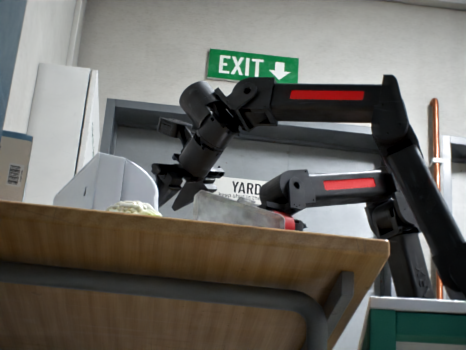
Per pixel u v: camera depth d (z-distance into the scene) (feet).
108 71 11.967
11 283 4.284
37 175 8.339
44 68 8.782
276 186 5.744
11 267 3.991
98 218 3.731
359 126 11.960
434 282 11.189
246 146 12.147
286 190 5.732
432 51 12.519
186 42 12.243
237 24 12.424
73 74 8.783
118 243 3.834
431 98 12.222
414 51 12.495
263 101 5.624
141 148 12.005
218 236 3.746
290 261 3.872
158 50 12.157
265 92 5.646
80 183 4.981
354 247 3.776
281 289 4.076
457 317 4.204
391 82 5.384
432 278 11.208
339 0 12.723
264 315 4.415
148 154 11.980
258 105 5.622
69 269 4.018
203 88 5.806
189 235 3.740
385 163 5.345
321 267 3.903
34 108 8.604
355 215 11.886
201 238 3.745
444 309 4.215
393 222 6.152
